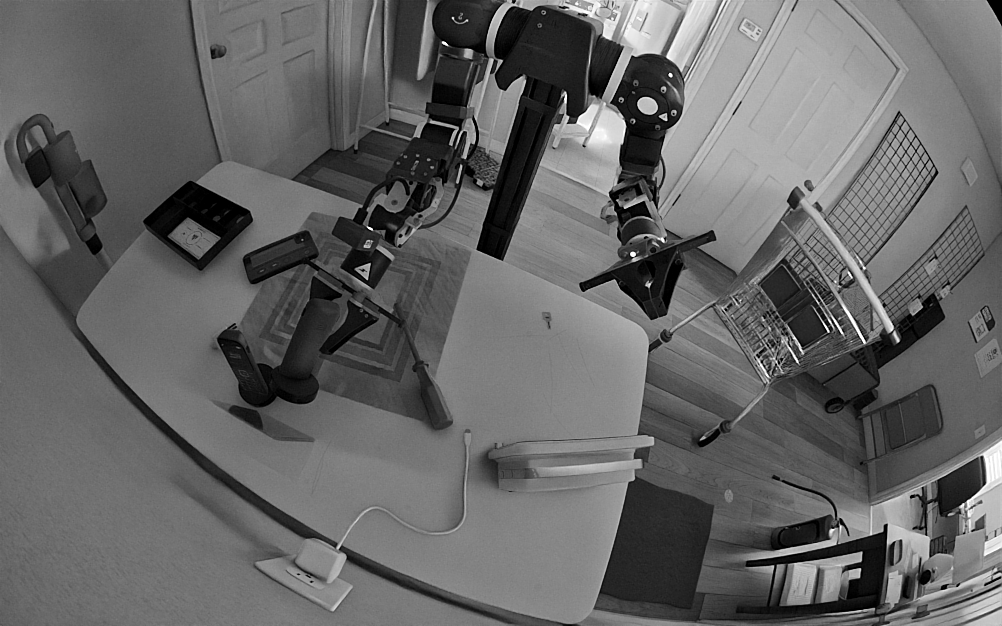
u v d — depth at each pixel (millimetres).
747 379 1723
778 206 1698
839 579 875
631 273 370
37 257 471
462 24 413
